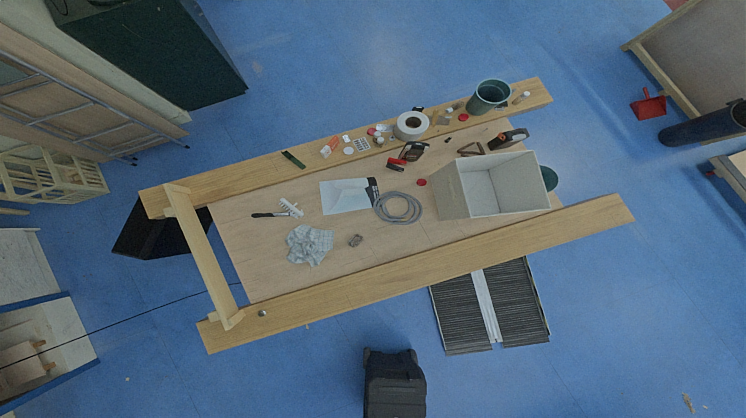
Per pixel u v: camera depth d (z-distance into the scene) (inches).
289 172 47.77
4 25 36.82
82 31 45.39
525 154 38.17
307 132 76.03
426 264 45.44
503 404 65.97
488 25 80.65
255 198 48.32
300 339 68.22
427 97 77.43
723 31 62.47
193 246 41.63
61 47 44.52
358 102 77.27
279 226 47.60
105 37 47.71
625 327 68.42
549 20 80.83
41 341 61.31
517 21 80.81
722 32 62.69
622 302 69.28
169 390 66.62
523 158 38.75
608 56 79.11
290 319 44.25
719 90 68.58
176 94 67.77
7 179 61.53
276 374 67.07
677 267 70.49
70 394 66.55
